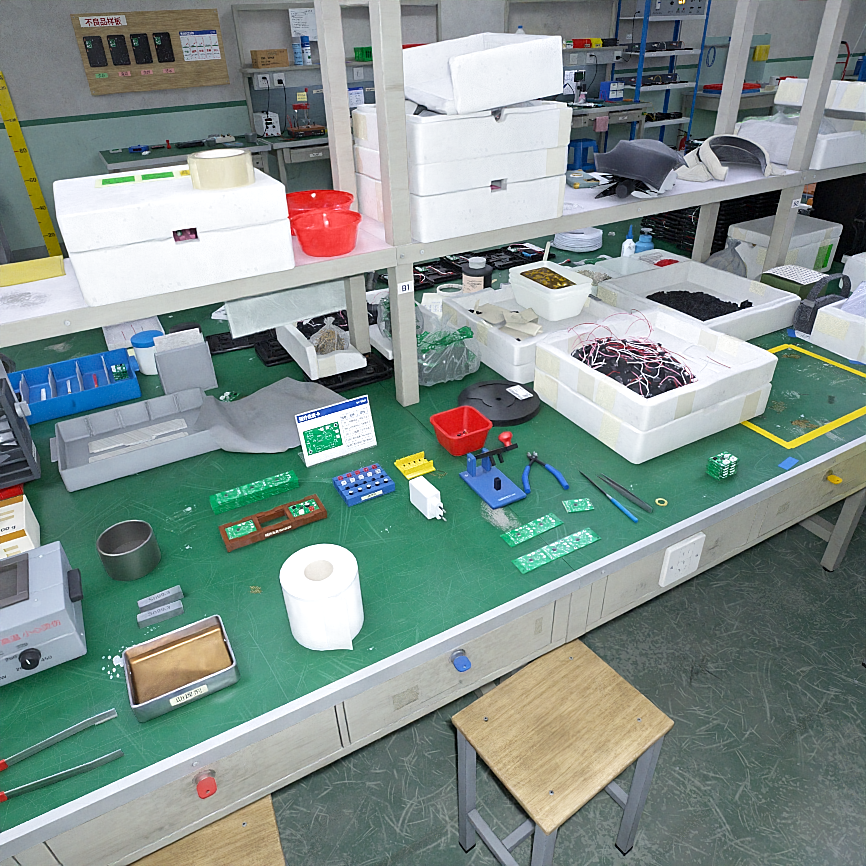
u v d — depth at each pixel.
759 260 1.966
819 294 1.753
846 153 1.725
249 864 0.927
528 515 1.102
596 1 6.120
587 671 1.185
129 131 4.806
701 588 1.940
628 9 6.321
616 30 6.348
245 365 1.627
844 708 1.588
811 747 1.507
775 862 1.303
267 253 1.107
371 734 0.914
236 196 1.039
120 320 1.048
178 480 1.221
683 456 1.232
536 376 1.416
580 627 1.054
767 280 1.773
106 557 0.975
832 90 1.698
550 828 0.956
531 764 1.040
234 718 0.795
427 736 1.568
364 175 1.391
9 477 1.006
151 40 4.598
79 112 4.604
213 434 1.278
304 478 1.213
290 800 1.447
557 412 1.384
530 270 1.700
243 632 0.908
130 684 0.809
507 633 0.959
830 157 1.704
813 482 1.232
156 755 0.756
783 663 1.705
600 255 2.254
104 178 1.168
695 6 6.217
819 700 1.609
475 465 1.172
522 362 1.458
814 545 2.076
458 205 1.241
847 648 1.737
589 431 1.303
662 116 6.758
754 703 1.610
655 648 1.762
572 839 1.357
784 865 1.298
